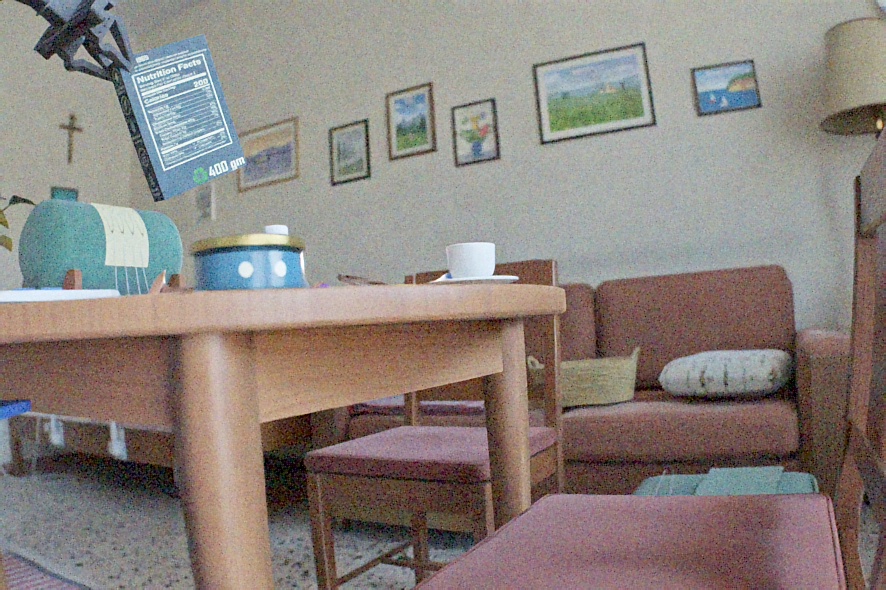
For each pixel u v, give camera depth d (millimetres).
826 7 2221
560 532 710
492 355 991
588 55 2691
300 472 3386
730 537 626
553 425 1504
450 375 874
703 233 2472
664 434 1699
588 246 2698
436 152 3050
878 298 569
